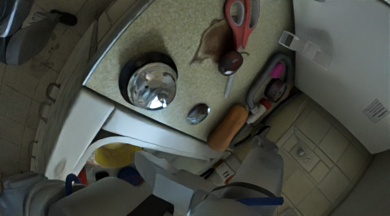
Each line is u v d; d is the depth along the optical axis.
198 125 0.338
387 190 0.112
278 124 0.551
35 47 0.246
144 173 0.129
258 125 0.497
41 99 0.776
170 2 0.150
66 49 0.730
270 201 0.066
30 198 0.053
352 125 0.310
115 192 0.056
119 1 0.521
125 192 0.059
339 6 0.139
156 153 0.646
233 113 0.342
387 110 0.145
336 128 0.424
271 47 0.308
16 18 0.119
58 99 0.326
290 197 0.432
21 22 0.143
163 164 0.125
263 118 0.569
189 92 0.259
